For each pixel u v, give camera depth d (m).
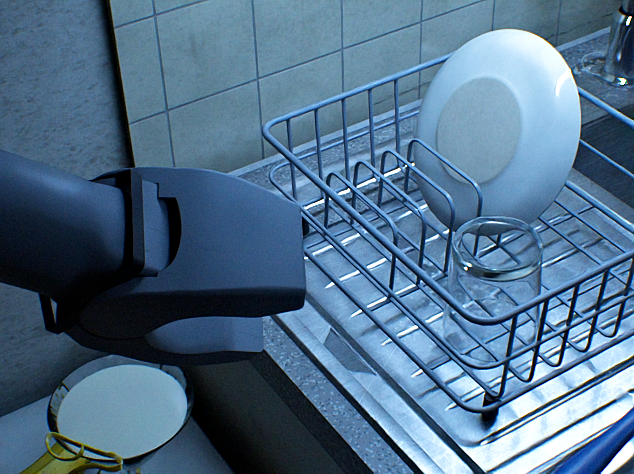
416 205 0.975
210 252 0.610
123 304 0.598
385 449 0.892
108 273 0.594
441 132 1.056
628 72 1.284
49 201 0.579
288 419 0.995
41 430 1.147
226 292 0.600
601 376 0.948
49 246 0.579
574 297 0.869
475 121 1.028
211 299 0.601
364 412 0.919
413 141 1.058
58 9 0.992
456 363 0.936
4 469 1.109
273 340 0.992
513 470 0.877
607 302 1.023
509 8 1.285
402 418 0.914
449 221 1.055
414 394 0.943
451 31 1.253
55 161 1.070
